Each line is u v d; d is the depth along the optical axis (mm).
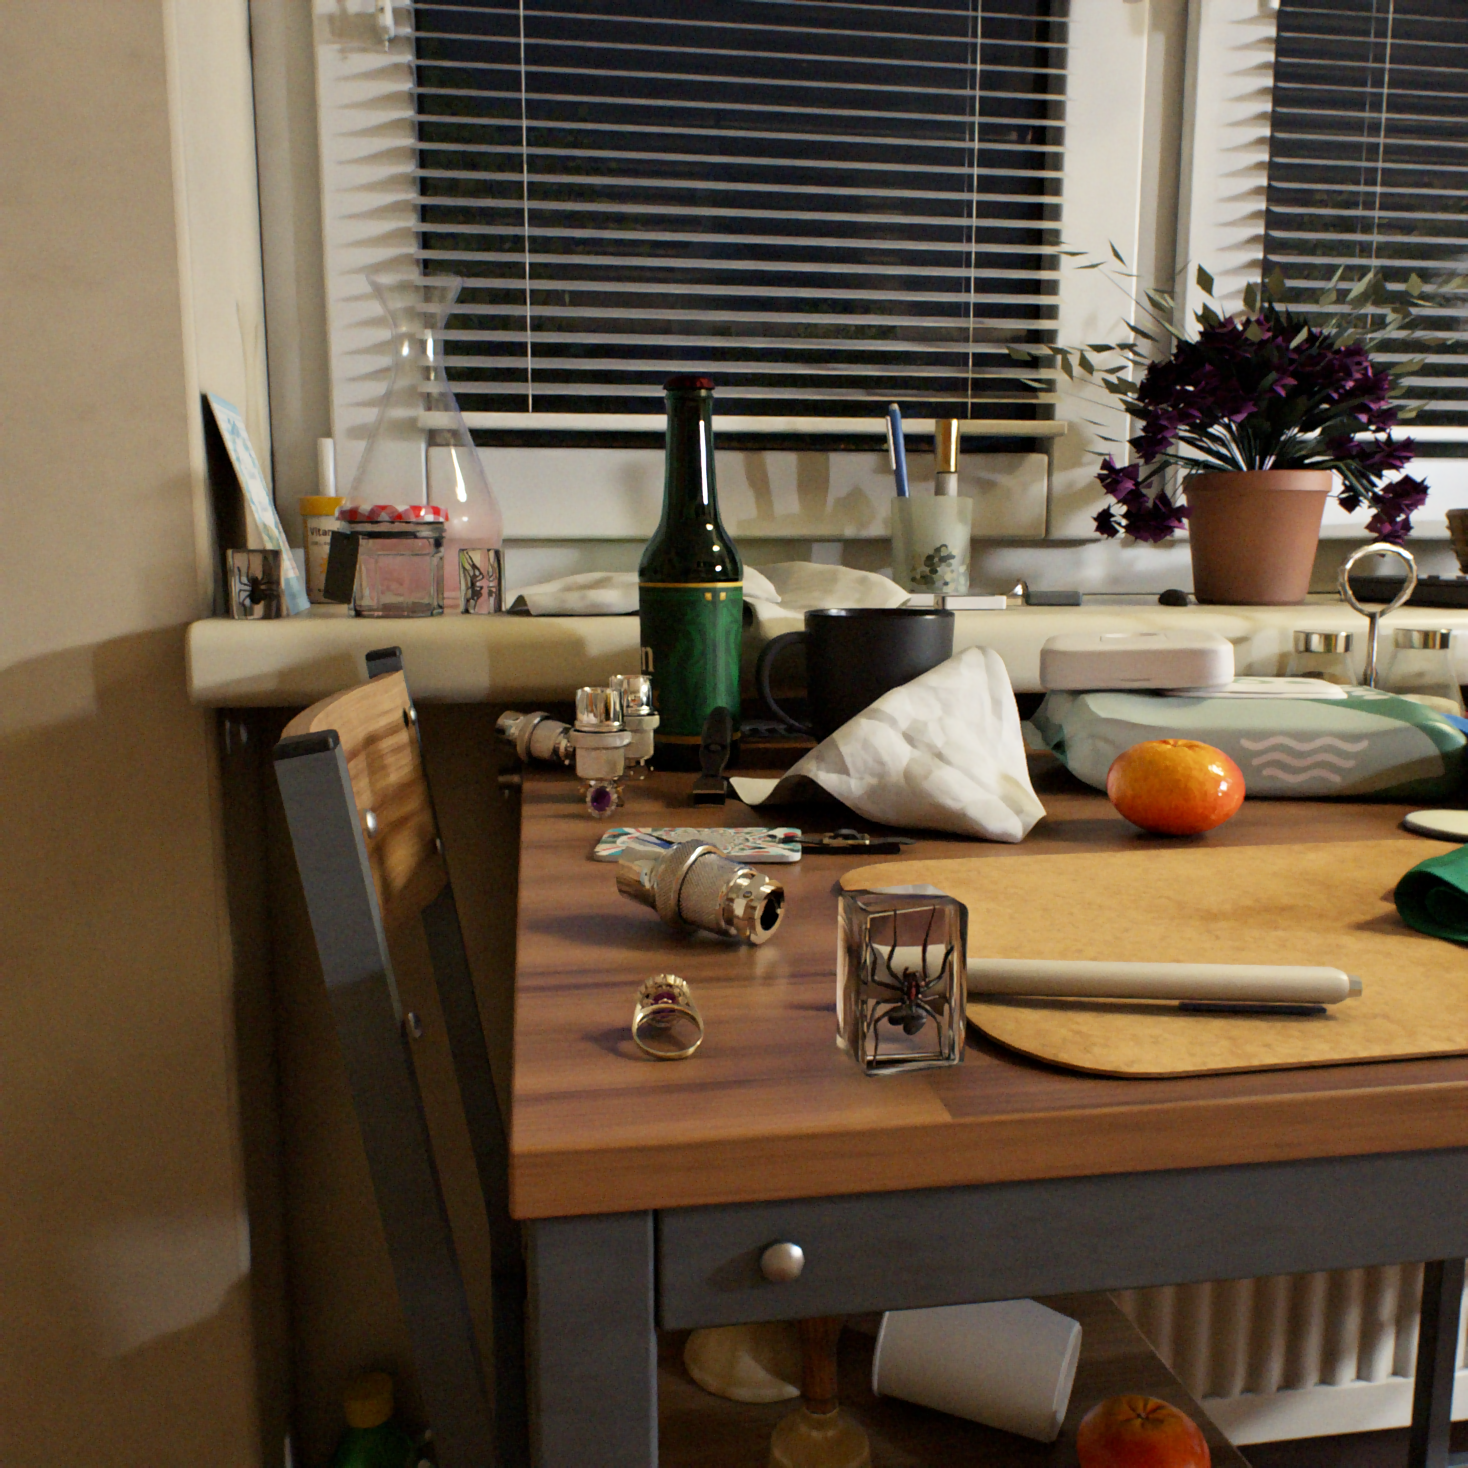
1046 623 883
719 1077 335
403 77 1011
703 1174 304
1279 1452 1234
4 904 852
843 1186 310
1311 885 509
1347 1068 341
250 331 990
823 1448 579
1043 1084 331
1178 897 491
